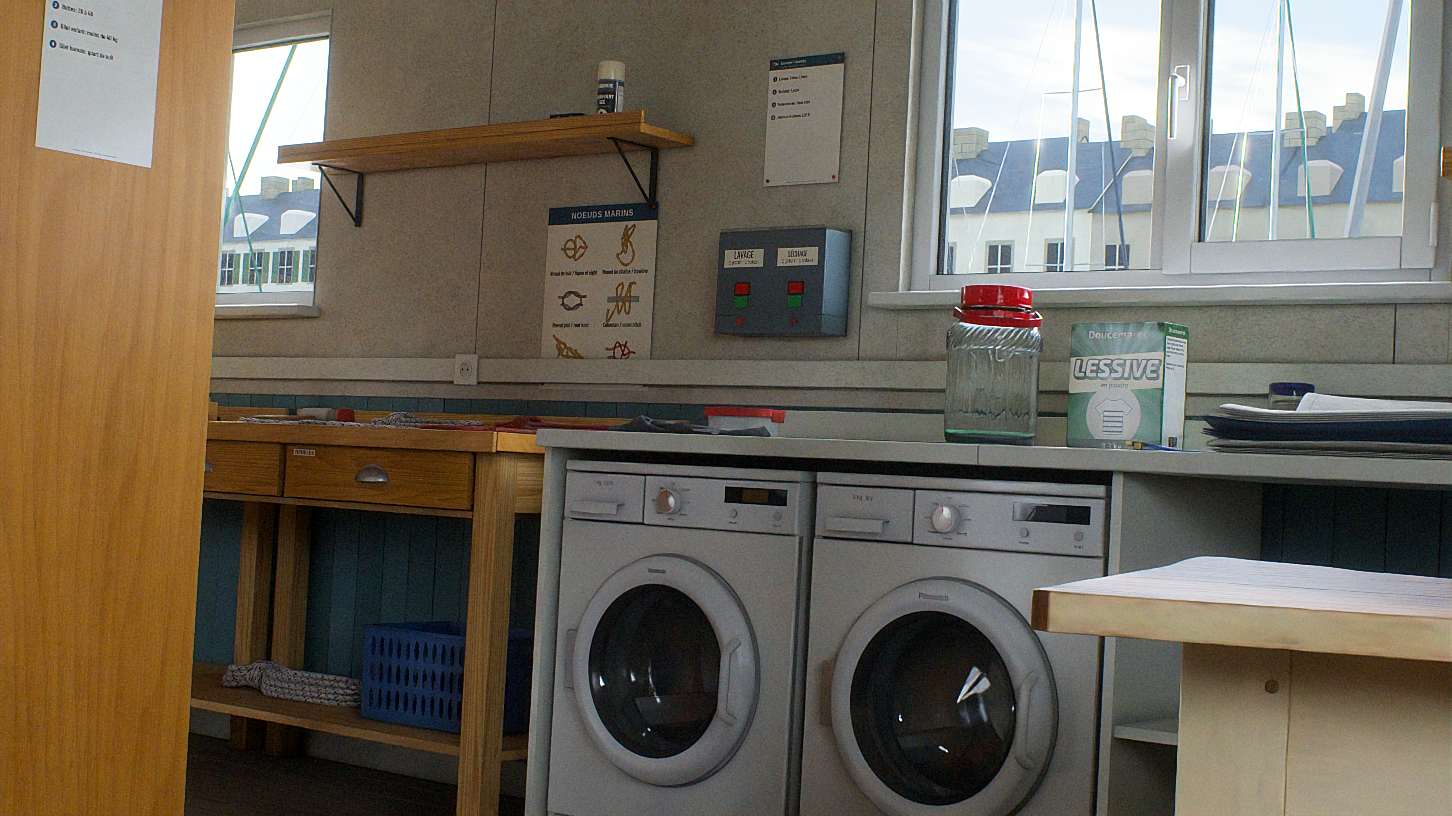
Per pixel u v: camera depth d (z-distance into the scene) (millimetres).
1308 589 1573
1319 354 3701
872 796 3490
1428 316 3578
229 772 5017
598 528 3994
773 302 4368
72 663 2993
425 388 5177
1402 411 2989
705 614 3760
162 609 3124
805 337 4438
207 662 5583
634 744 3865
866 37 4387
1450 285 3474
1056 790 3319
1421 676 1344
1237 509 3632
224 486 4642
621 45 4836
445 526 5101
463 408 5088
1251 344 3785
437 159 5076
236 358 5641
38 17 2924
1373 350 3637
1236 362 3802
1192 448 3807
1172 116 3884
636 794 3888
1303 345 3721
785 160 4497
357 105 5424
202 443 3181
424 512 4245
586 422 4778
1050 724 3316
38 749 2948
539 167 4981
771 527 3722
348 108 5446
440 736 4328
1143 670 3326
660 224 4722
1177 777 1394
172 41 3119
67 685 2987
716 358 4591
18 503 2914
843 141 4408
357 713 4643
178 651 3150
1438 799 1336
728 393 4556
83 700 3010
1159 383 3429
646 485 3918
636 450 3891
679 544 3862
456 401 5106
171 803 3144
